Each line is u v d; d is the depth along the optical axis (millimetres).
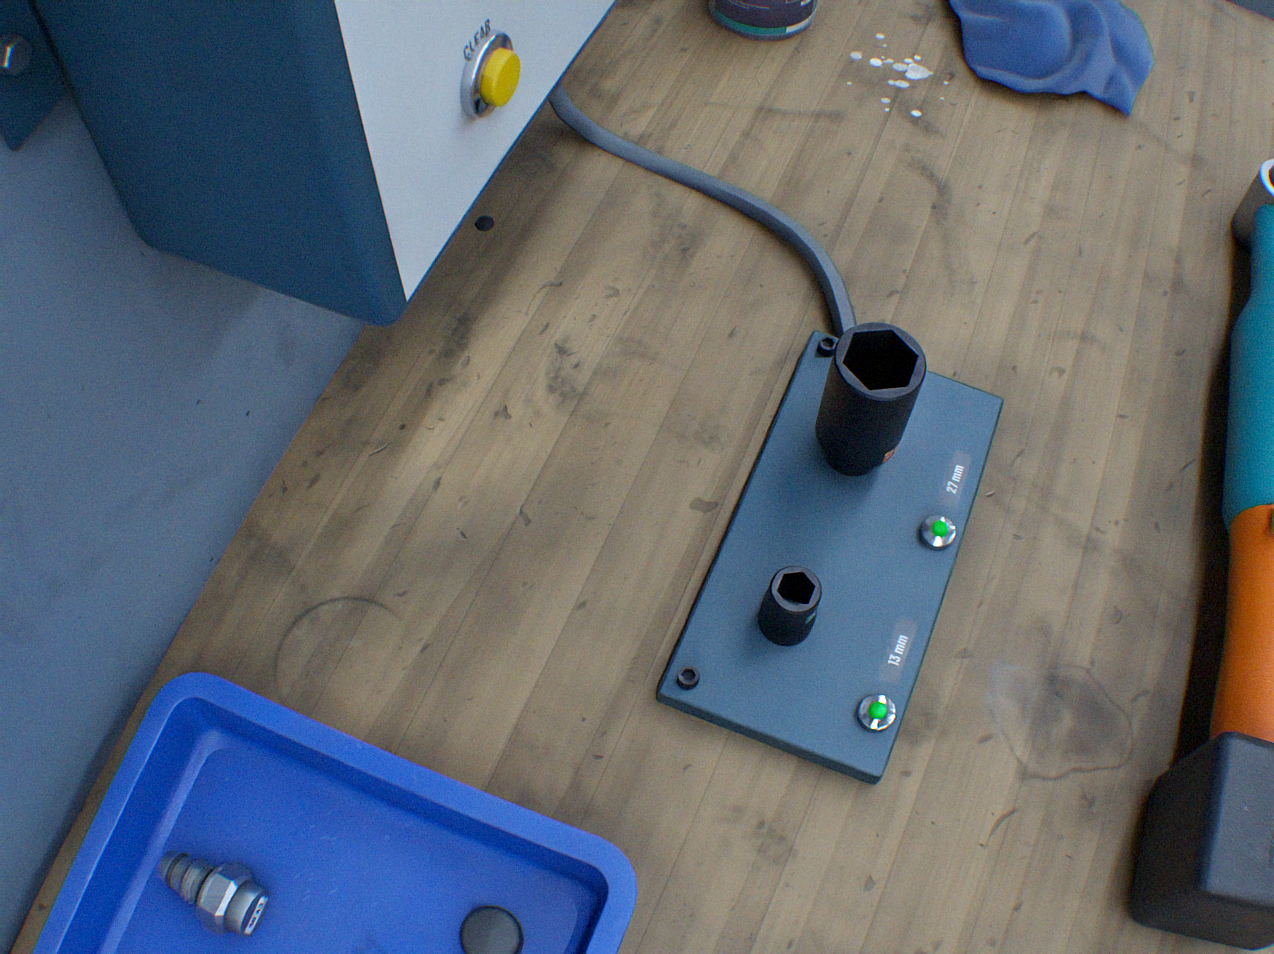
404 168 324
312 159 296
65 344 364
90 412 391
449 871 457
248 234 343
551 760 484
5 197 310
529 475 548
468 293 598
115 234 369
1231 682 453
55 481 384
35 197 323
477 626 512
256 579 521
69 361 370
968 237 620
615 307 594
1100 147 659
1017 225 626
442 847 461
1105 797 475
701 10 708
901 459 538
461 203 371
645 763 484
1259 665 447
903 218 626
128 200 355
